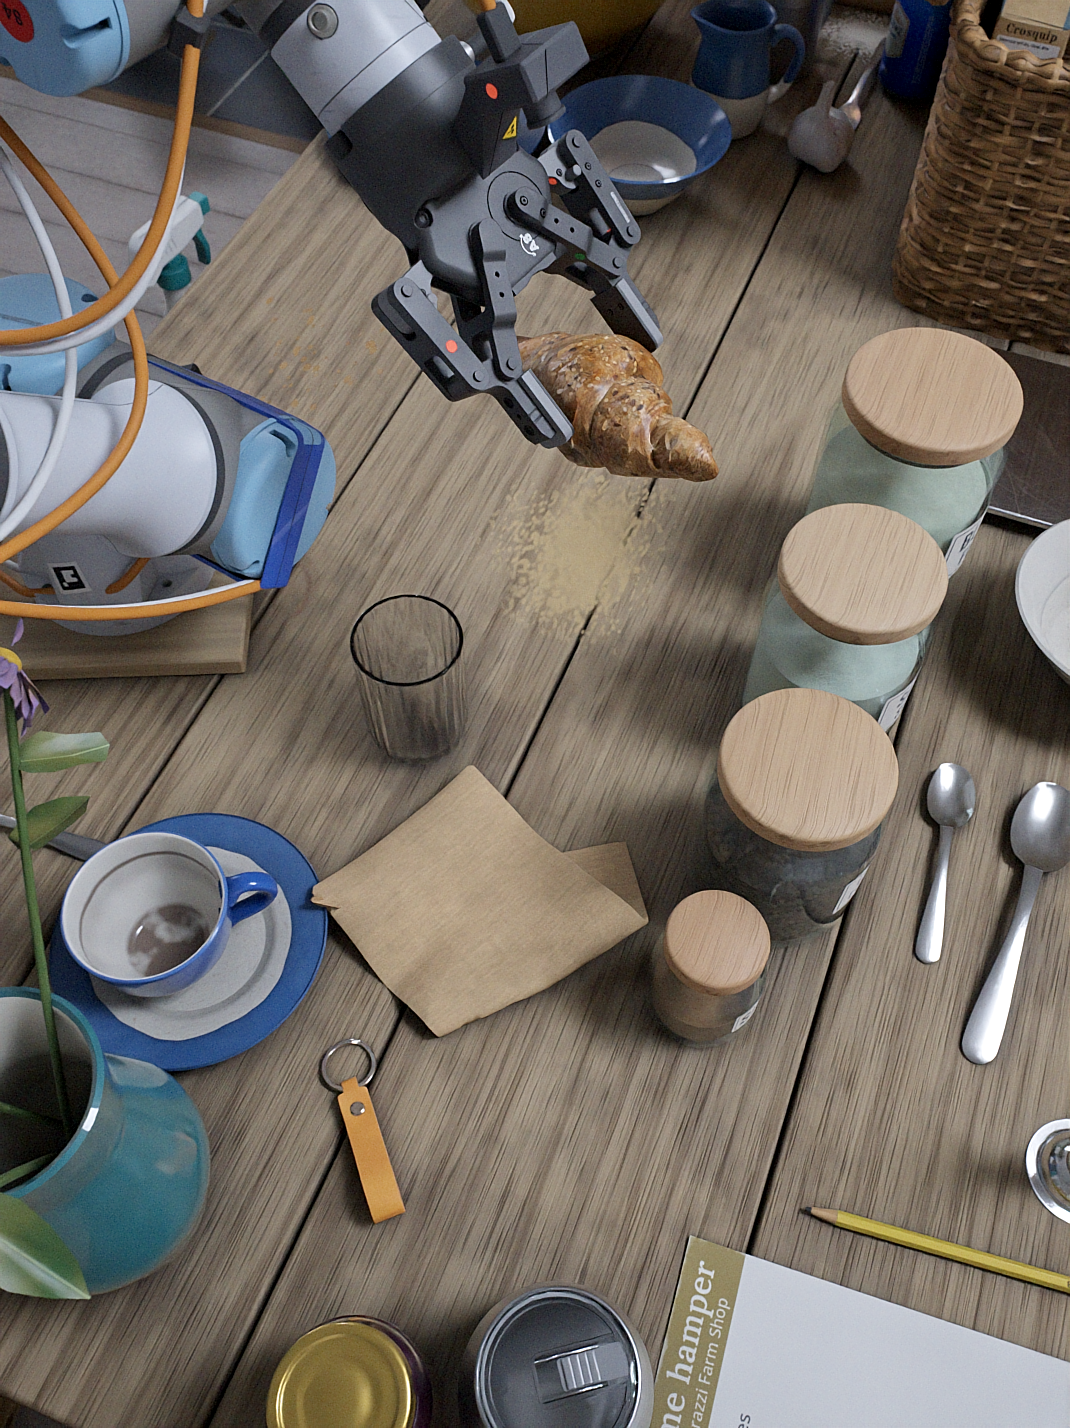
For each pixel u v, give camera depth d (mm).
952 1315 622
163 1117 559
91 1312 619
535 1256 635
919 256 991
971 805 771
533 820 770
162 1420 594
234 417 651
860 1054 693
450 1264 633
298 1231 647
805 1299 624
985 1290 629
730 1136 668
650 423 573
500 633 846
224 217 2272
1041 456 915
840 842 620
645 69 1213
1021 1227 645
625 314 611
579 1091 680
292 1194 650
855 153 1143
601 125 1096
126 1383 603
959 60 866
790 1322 619
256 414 663
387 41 517
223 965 709
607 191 598
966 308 1001
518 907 733
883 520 699
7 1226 360
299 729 803
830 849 624
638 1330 617
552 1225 643
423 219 548
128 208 2283
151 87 2491
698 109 1079
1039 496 894
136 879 707
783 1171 659
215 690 820
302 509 688
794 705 656
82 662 810
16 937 725
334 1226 642
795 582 676
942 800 776
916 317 1023
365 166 537
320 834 763
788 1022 702
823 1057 692
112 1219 529
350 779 784
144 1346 611
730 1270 631
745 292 1040
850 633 664
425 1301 623
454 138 527
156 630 825
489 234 554
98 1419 594
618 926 711
